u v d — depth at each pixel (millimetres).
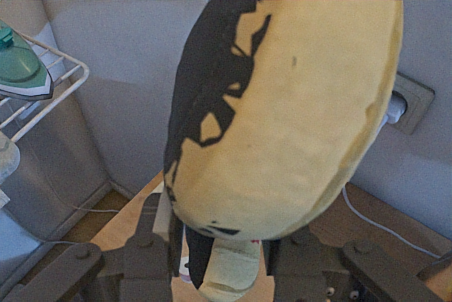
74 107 1043
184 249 513
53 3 715
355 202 556
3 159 408
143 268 101
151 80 716
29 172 1017
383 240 517
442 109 376
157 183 576
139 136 945
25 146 952
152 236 115
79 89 966
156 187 572
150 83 726
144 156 1023
